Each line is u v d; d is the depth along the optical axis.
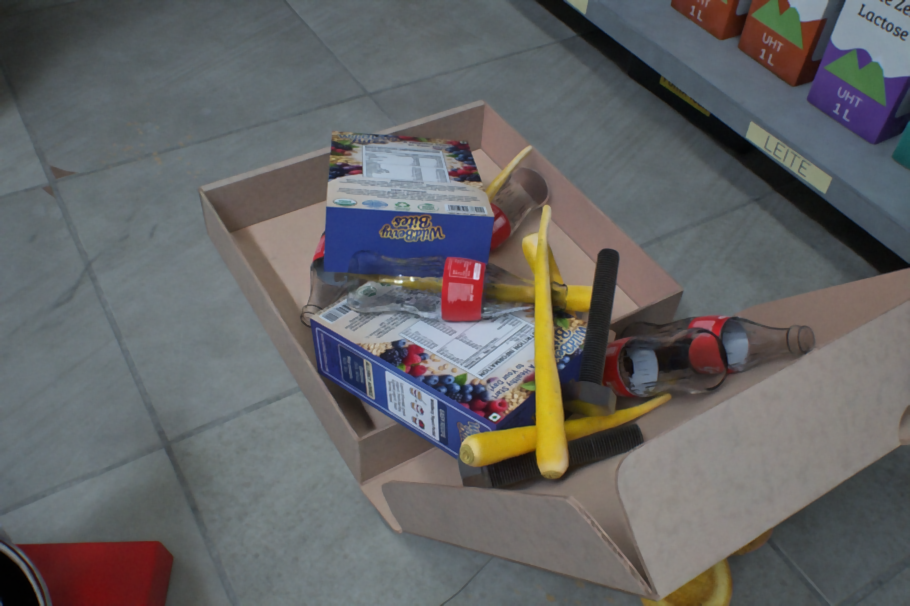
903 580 0.690
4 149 1.003
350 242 0.709
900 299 0.611
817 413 0.382
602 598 0.666
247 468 0.727
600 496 0.520
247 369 0.800
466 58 1.194
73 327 0.823
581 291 0.687
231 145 1.031
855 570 0.694
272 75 1.139
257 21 1.232
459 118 0.995
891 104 0.859
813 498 0.379
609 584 0.375
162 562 0.645
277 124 1.065
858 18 0.855
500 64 1.189
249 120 1.067
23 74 1.109
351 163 0.787
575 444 0.600
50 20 1.203
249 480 0.720
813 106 0.941
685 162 1.057
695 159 1.062
